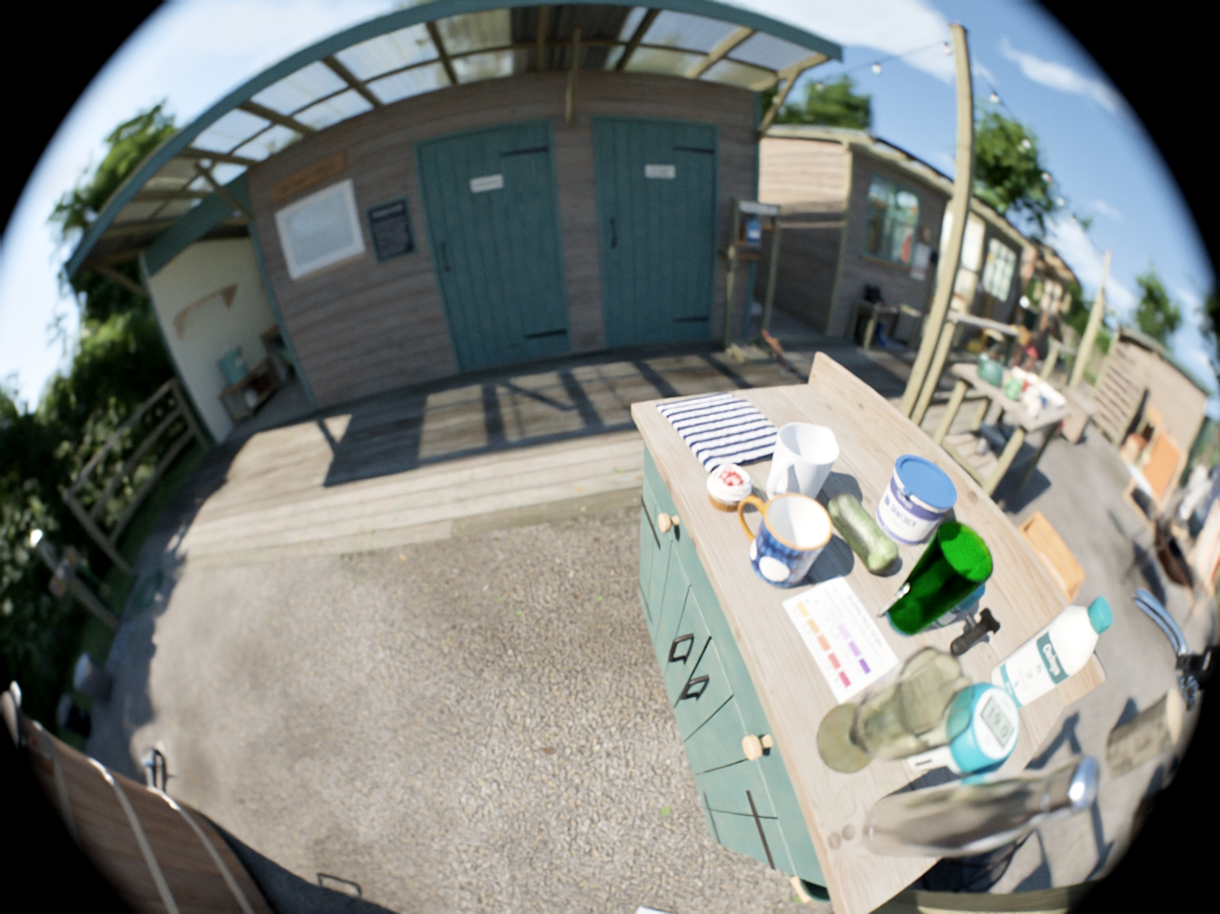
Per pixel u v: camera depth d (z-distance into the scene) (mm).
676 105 1810
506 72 1584
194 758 579
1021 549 302
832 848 180
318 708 962
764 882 538
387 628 1265
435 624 1291
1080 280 2456
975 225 3377
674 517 651
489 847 681
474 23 892
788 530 461
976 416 2078
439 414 2501
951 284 1073
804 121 15402
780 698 320
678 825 734
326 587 1401
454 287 2524
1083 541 1047
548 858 666
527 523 1680
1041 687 162
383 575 1466
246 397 2911
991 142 6997
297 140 1298
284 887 343
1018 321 3452
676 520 646
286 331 2280
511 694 1088
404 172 1815
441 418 2455
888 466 581
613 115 1829
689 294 2942
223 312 2552
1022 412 970
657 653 1060
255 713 868
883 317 3352
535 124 1816
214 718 775
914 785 200
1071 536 1119
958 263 997
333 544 1604
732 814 486
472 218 2201
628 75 1607
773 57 1253
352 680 1077
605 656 1191
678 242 2615
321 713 949
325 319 2355
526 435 2216
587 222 2400
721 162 2165
